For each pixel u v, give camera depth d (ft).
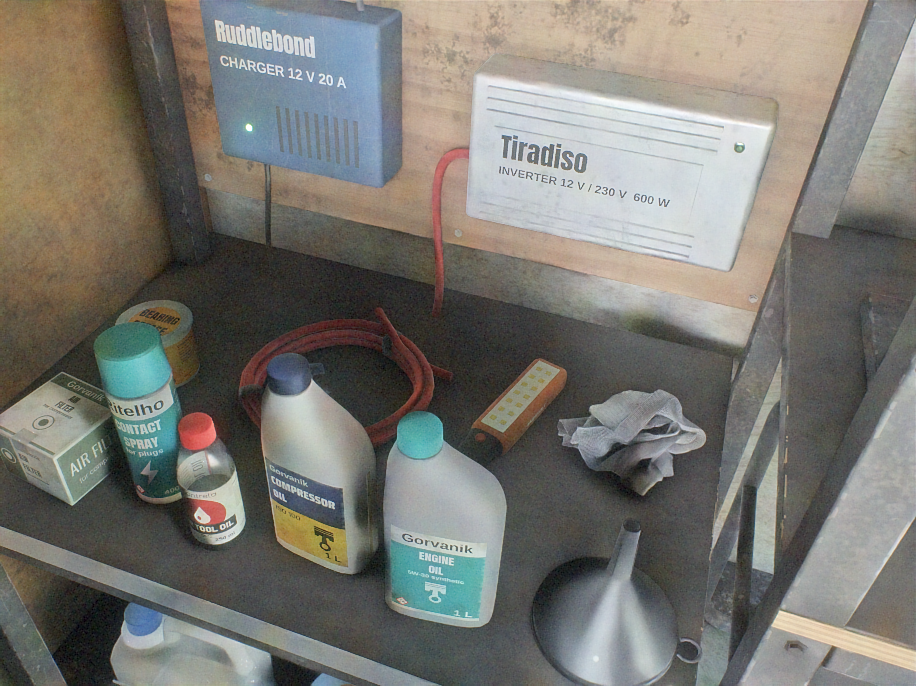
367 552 2.593
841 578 1.521
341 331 3.507
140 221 3.847
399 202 3.490
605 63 2.837
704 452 3.142
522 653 2.430
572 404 3.322
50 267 3.361
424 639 2.450
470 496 2.135
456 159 3.268
